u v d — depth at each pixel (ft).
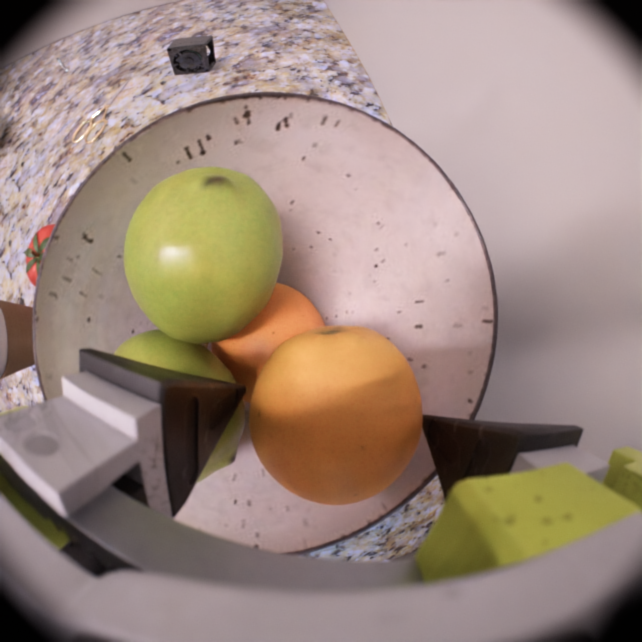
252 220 0.258
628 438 0.179
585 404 0.284
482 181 0.450
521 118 0.275
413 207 0.400
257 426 0.263
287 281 0.596
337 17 0.628
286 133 0.321
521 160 0.326
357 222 0.464
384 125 0.302
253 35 0.589
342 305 0.560
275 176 0.395
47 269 0.203
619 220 0.177
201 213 0.230
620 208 0.169
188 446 0.173
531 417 0.429
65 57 0.383
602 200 0.196
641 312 0.169
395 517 0.716
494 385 0.554
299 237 0.515
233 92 0.596
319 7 0.634
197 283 0.235
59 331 0.252
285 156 0.362
